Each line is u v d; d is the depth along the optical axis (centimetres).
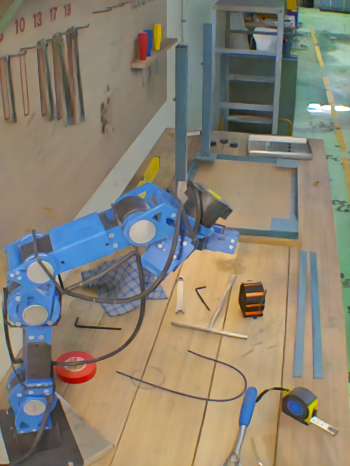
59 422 99.5
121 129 180.7
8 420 99.1
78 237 77.2
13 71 102.1
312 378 113.9
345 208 372.9
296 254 158.9
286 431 100.9
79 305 137.3
